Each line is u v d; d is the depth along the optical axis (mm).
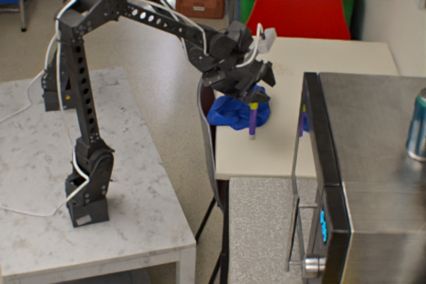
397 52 2500
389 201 1171
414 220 1133
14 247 1684
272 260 1466
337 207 1160
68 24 1471
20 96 2225
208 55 1980
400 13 2464
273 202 1615
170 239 1727
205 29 1794
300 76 2389
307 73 1507
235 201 1615
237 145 2064
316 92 1446
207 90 2328
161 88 3745
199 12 4390
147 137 2065
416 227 1120
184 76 3850
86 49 4068
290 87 2330
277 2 2826
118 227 1756
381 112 1390
